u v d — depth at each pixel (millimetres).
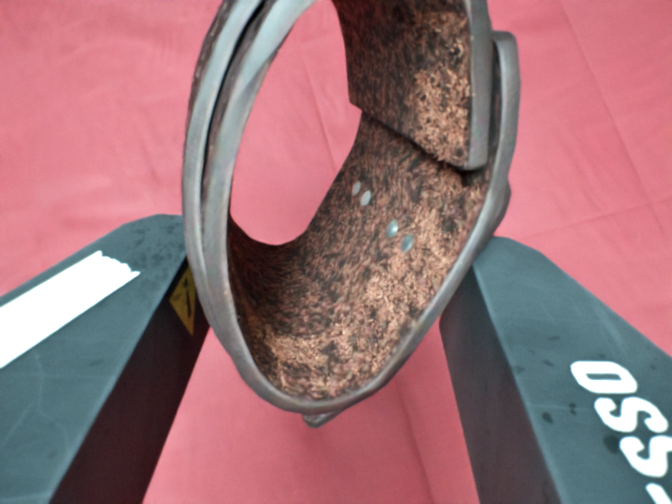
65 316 69
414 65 81
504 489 66
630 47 297
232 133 59
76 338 66
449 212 81
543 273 87
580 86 290
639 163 279
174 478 234
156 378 74
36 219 263
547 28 299
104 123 278
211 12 297
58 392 58
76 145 274
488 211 74
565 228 269
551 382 64
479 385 79
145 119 279
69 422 55
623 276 263
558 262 264
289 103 283
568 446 56
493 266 88
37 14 294
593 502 50
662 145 282
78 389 59
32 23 292
